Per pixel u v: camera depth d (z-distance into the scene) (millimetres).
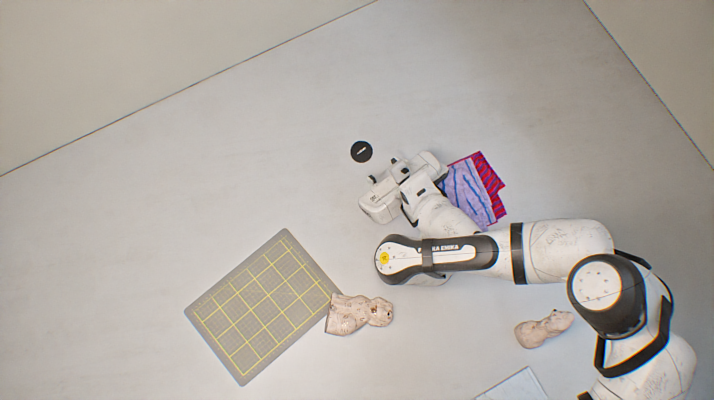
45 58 1023
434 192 1079
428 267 944
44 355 1152
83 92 1163
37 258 1214
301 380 1139
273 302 1184
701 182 1270
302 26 1355
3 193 1259
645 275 738
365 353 1155
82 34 1018
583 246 814
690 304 1186
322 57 1366
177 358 1151
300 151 1291
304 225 1238
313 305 1182
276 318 1174
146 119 1315
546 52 1372
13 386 1133
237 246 1223
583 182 1269
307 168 1278
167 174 1274
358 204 1253
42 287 1195
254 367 1144
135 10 1033
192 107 1325
